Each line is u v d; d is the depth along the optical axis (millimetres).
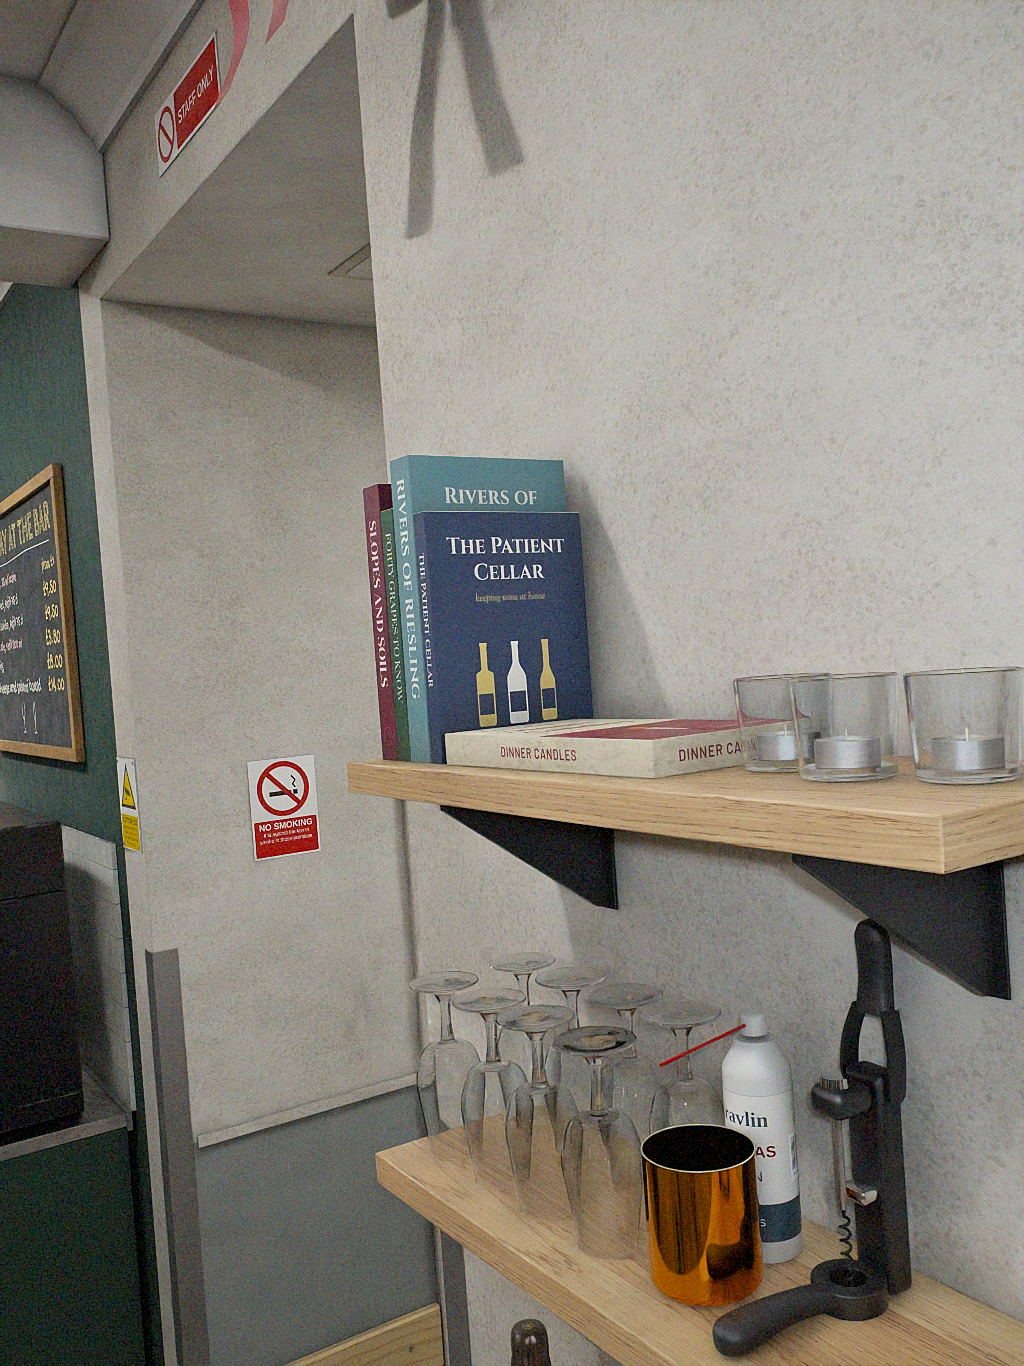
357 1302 2617
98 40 1986
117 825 2534
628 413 1021
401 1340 2655
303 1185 2551
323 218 2001
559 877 1058
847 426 825
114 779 2526
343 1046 2606
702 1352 751
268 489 2528
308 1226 2556
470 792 898
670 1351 754
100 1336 2529
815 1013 892
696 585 965
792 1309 761
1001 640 738
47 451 2805
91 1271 2521
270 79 1586
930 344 764
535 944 1206
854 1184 804
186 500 2431
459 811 1002
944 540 767
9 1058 2474
